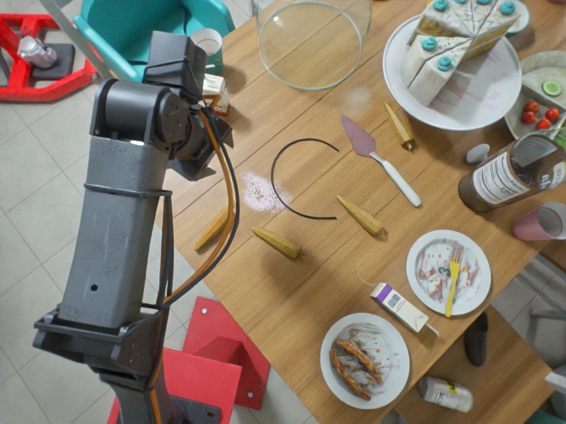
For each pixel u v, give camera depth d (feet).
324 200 2.558
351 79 2.812
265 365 4.513
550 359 4.589
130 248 1.024
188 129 1.322
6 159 5.246
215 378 2.200
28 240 4.944
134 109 1.002
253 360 4.528
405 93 2.401
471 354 3.137
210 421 2.111
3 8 5.924
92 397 4.448
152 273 4.838
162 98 1.024
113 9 3.246
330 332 2.285
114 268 1.019
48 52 5.236
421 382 3.116
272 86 2.793
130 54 3.602
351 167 2.624
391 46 2.495
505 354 3.206
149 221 1.085
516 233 2.475
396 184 2.592
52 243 4.935
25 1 5.963
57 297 4.751
